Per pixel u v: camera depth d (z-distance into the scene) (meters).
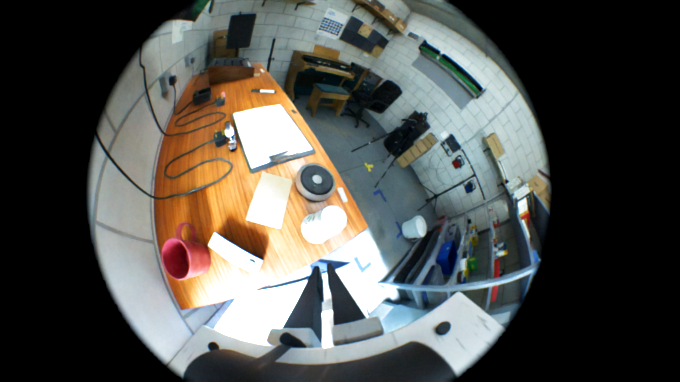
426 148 1.705
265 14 0.497
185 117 0.323
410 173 2.322
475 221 1.165
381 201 1.700
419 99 1.694
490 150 0.796
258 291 0.296
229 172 0.317
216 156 0.323
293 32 0.973
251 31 0.480
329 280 0.093
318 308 0.073
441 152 1.772
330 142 1.831
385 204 1.705
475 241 0.764
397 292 1.100
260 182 0.338
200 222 0.244
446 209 1.954
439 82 1.149
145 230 0.130
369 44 1.427
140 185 0.136
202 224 0.244
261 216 0.305
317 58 1.405
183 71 0.285
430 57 0.952
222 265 0.227
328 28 1.017
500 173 0.695
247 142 0.373
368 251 1.340
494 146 0.666
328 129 1.952
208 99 0.383
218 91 0.439
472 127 1.030
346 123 2.212
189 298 0.148
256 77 0.583
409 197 1.985
